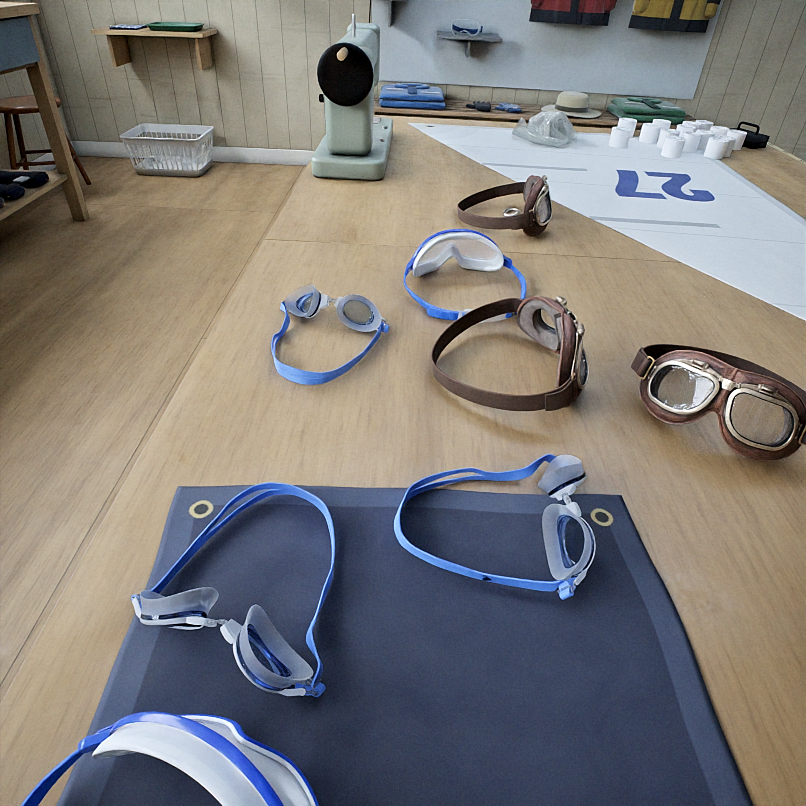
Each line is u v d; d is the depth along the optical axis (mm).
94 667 415
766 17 2959
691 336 836
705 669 433
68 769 362
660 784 369
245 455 599
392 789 361
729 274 1016
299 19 3051
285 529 522
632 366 706
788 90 3171
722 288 970
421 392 699
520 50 3099
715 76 3145
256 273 938
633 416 679
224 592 469
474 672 424
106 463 1432
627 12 2968
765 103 3218
